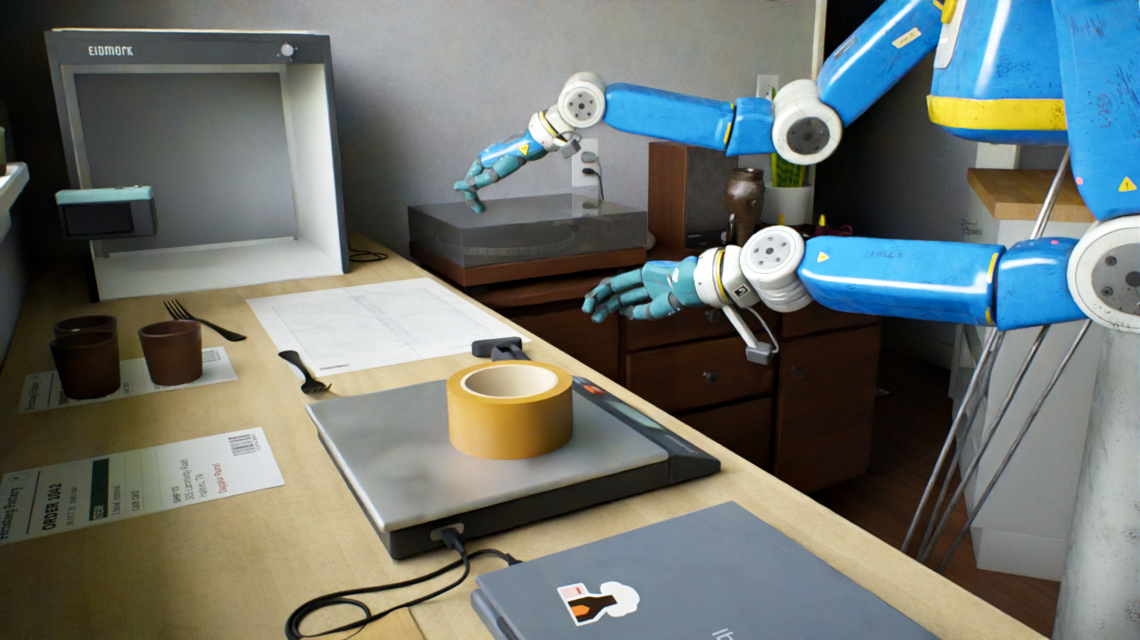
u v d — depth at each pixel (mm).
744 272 880
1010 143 790
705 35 2228
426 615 552
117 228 1145
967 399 974
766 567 558
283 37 1360
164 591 580
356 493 681
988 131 775
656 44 2164
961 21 811
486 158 1273
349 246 1715
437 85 1920
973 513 1131
